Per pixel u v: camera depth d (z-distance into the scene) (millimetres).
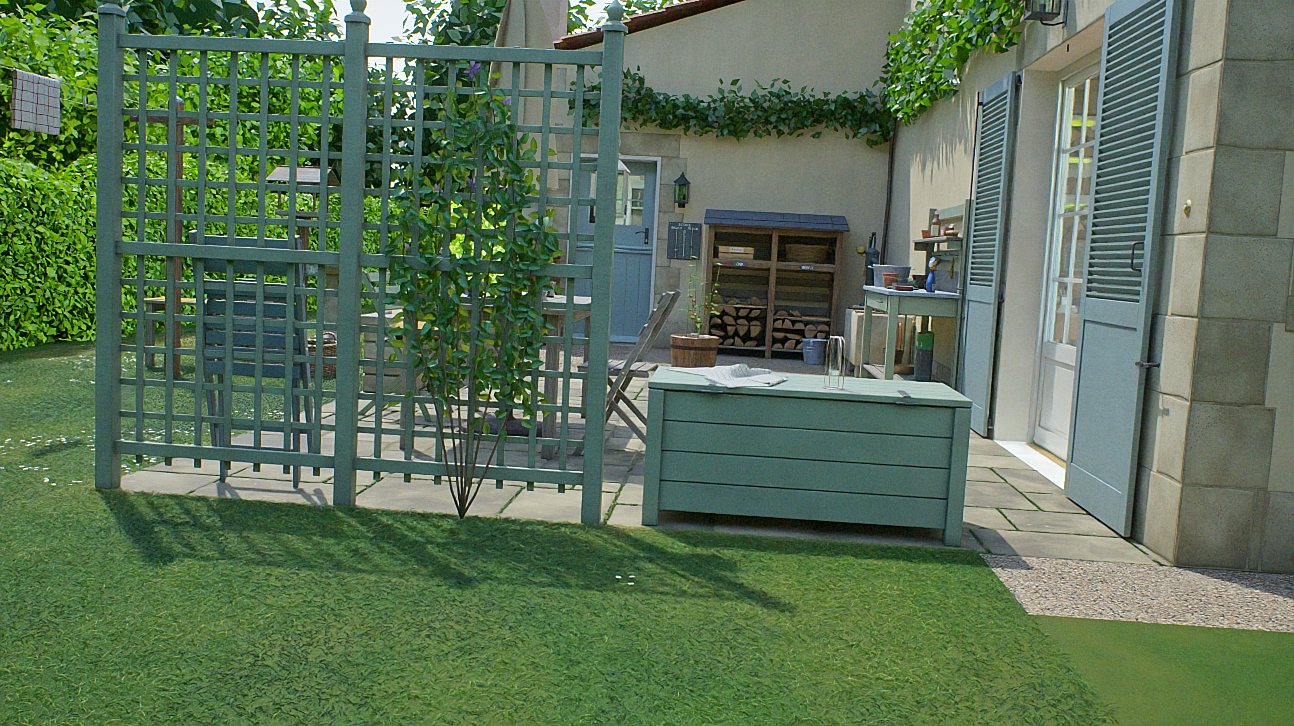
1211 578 3877
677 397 4178
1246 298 3900
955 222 8401
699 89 12030
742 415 4166
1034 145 6650
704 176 12112
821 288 12127
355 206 4144
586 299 6536
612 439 6124
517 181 4166
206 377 4467
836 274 11524
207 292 4382
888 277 8562
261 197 4217
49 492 4192
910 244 10492
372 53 4110
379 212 18101
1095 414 4809
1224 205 3877
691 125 11868
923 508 4146
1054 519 4688
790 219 11681
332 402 6946
